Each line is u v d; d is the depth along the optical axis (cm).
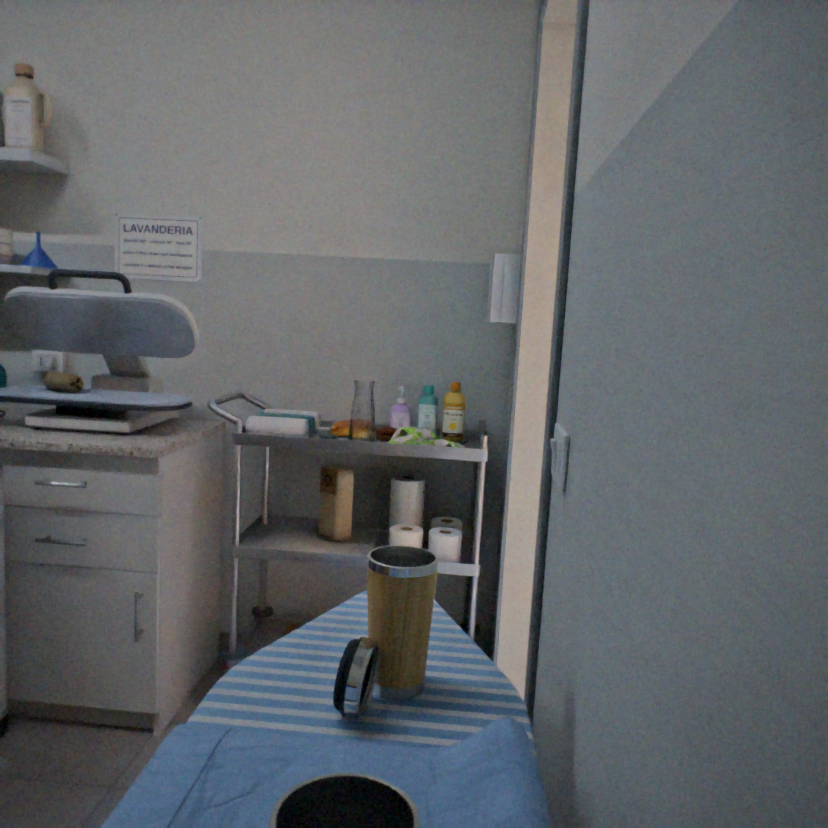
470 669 96.0
